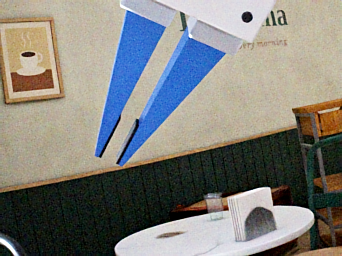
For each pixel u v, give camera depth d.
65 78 3.780
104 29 4.064
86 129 3.790
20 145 3.462
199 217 1.906
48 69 3.702
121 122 3.978
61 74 3.740
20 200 3.355
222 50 0.332
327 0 5.820
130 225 3.806
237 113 4.687
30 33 3.675
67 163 3.640
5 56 3.525
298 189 4.926
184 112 4.347
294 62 5.275
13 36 3.592
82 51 3.910
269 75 5.025
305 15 5.533
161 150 4.135
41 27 3.737
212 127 4.487
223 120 4.575
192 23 0.331
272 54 5.110
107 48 4.045
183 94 0.344
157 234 1.725
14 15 3.641
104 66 3.996
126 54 0.332
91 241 3.589
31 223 3.361
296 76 5.250
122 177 3.862
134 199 3.878
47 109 3.642
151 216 3.930
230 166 4.495
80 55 3.893
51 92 3.677
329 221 3.301
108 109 0.345
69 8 3.920
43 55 3.701
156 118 0.350
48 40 3.749
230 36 0.329
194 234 1.640
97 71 3.950
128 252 1.526
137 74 0.337
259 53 5.007
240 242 1.440
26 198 3.384
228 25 0.308
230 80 4.720
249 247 1.374
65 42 3.841
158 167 4.068
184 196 4.149
